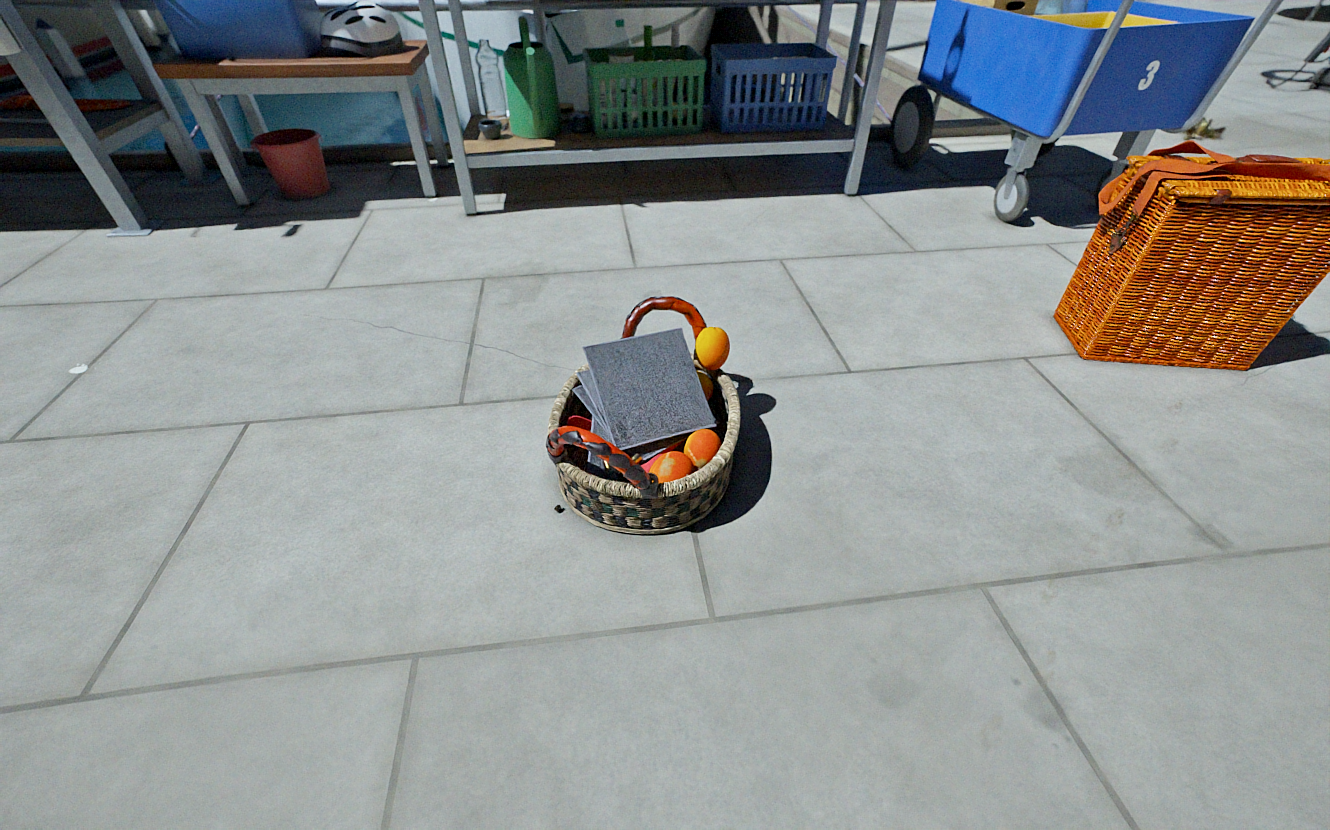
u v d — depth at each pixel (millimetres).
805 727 815
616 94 2054
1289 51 4191
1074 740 803
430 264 1847
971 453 1219
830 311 1635
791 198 2251
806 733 809
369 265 1843
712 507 1095
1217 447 1232
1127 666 880
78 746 801
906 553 1033
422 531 1069
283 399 1350
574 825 728
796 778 768
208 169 2494
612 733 810
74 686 860
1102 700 843
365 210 2171
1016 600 963
